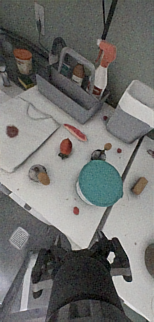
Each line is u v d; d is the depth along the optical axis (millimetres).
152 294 363
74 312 74
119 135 583
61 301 91
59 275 120
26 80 758
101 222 448
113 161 537
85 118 546
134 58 583
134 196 491
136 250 405
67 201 419
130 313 874
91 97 558
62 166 472
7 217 1170
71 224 391
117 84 711
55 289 108
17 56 726
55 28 686
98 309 71
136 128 500
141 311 340
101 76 501
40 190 415
